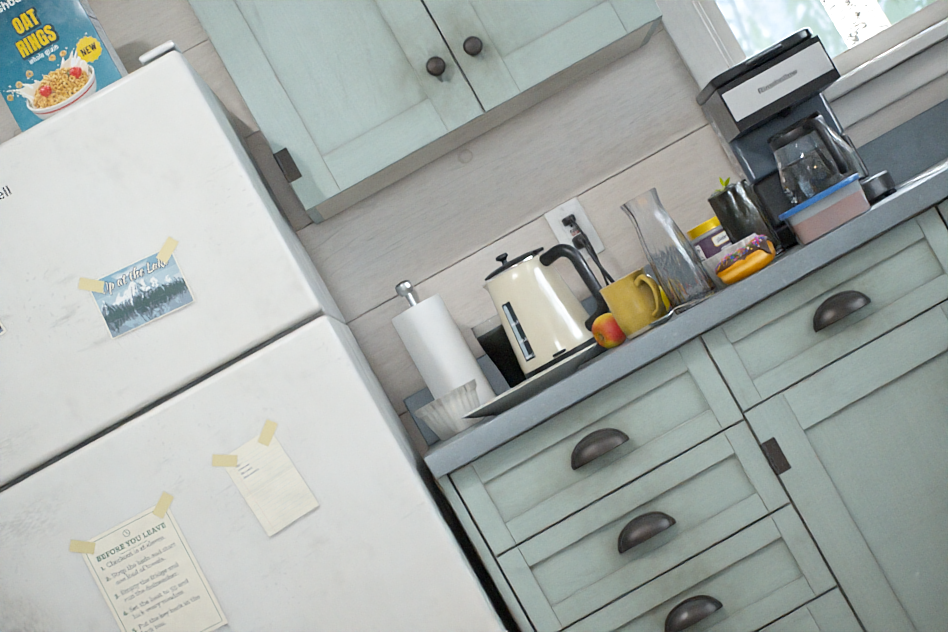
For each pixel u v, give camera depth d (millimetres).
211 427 3428
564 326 3943
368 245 4199
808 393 3600
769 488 3595
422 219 4202
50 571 3419
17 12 3677
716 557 3592
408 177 4203
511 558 3587
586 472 3600
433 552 3428
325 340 3433
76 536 3420
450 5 3889
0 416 3423
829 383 3601
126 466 3424
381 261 4198
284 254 3436
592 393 3615
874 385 3602
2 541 3419
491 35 3896
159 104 3439
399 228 4200
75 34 3669
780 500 3595
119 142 3437
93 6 4203
